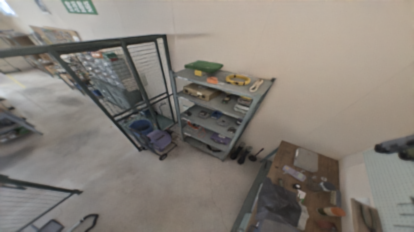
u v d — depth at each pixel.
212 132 2.236
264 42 1.077
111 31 1.966
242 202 1.784
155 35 1.454
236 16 1.049
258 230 0.929
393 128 1.043
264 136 1.881
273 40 1.037
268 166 2.070
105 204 1.726
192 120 1.817
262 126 1.761
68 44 0.973
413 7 0.653
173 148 2.460
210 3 1.077
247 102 1.406
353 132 1.220
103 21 1.899
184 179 2.010
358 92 0.996
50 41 3.395
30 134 2.643
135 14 1.530
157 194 1.836
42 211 1.649
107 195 1.810
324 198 1.175
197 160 2.274
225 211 1.698
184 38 1.425
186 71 1.392
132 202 1.751
